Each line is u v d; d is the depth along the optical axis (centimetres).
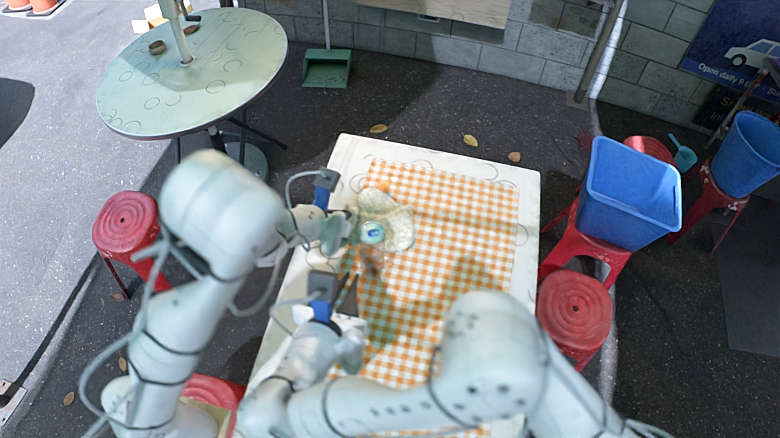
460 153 223.2
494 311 36.4
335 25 258.2
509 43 240.2
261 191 38.2
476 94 250.1
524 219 112.9
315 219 81.7
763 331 167.5
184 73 143.4
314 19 257.3
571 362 162.9
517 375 31.7
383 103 242.2
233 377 155.2
